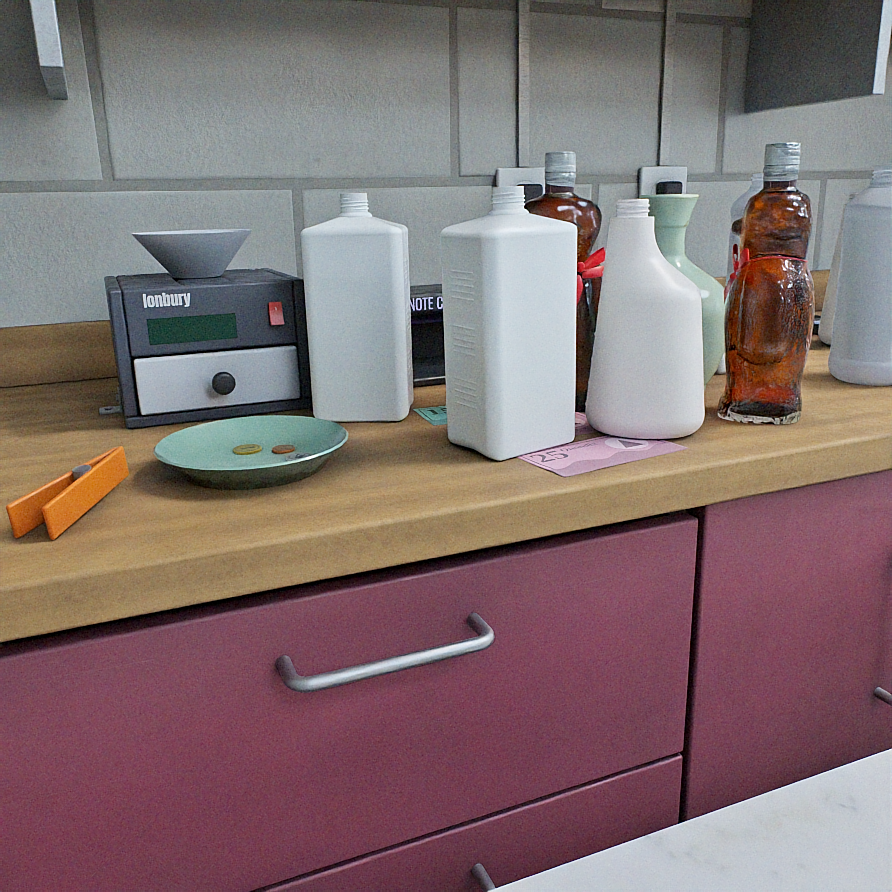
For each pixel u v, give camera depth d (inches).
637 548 25.62
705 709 28.62
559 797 27.02
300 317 32.05
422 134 43.76
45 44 28.30
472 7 43.14
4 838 20.16
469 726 24.82
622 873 19.66
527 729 25.73
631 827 28.67
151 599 19.48
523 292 24.74
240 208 41.15
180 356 30.53
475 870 26.14
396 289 29.42
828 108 53.53
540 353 25.68
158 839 21.77
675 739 28.42
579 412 31.55
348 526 21.06
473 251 24.33
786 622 29.11
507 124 45.40
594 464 25.24
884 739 33.08
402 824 24.77
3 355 37.97
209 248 32.11
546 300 25.32
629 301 26.39
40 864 20.68
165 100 38.66
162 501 23.10
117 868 21.52
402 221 44.48
